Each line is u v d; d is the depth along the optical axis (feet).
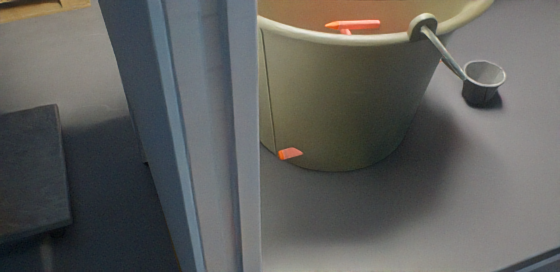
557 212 2.029
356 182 2.130
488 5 1.643
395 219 2.002
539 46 2.796
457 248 1.913
